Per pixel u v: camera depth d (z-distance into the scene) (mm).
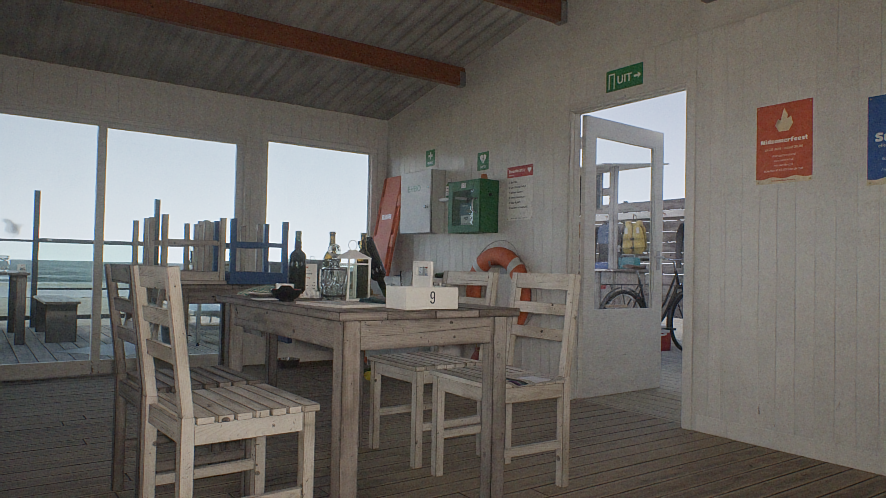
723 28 3820
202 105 5791
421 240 6285
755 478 2992
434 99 6187
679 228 9138
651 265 5268
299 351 6295
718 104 3830
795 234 3451
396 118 6730
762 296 3582
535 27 5104
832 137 3317
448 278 3593
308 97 6190
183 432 1902
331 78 5836
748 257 3653
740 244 3693
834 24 3327
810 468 3171
